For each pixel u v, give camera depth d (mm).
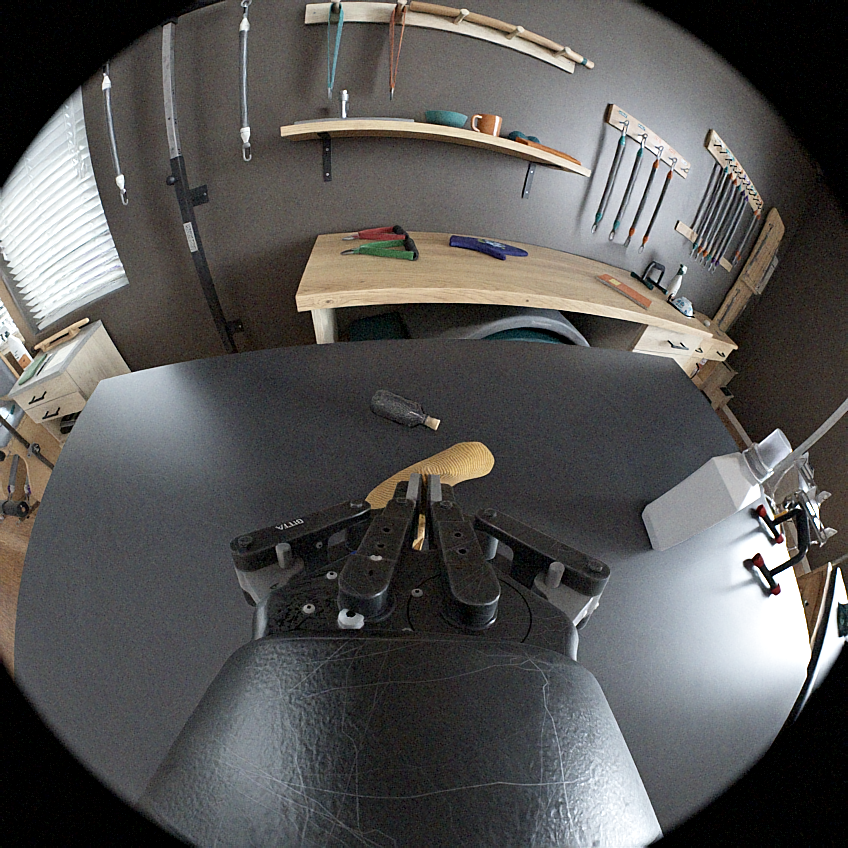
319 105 423
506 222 846
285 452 366
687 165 518
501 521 103
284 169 562
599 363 583
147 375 438
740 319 1440
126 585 202
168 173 411
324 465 360
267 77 297
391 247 680
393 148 587
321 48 264
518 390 486
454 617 55
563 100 437
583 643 232
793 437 1063
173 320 824
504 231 876
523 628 52
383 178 665
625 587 273
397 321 969
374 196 710
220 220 618
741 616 203
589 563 71
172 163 351
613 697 180
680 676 174
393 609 58
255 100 347
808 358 816
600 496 361
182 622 201
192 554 256
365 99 437
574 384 518
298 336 1081
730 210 613
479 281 567
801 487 433
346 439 389
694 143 420
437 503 117
